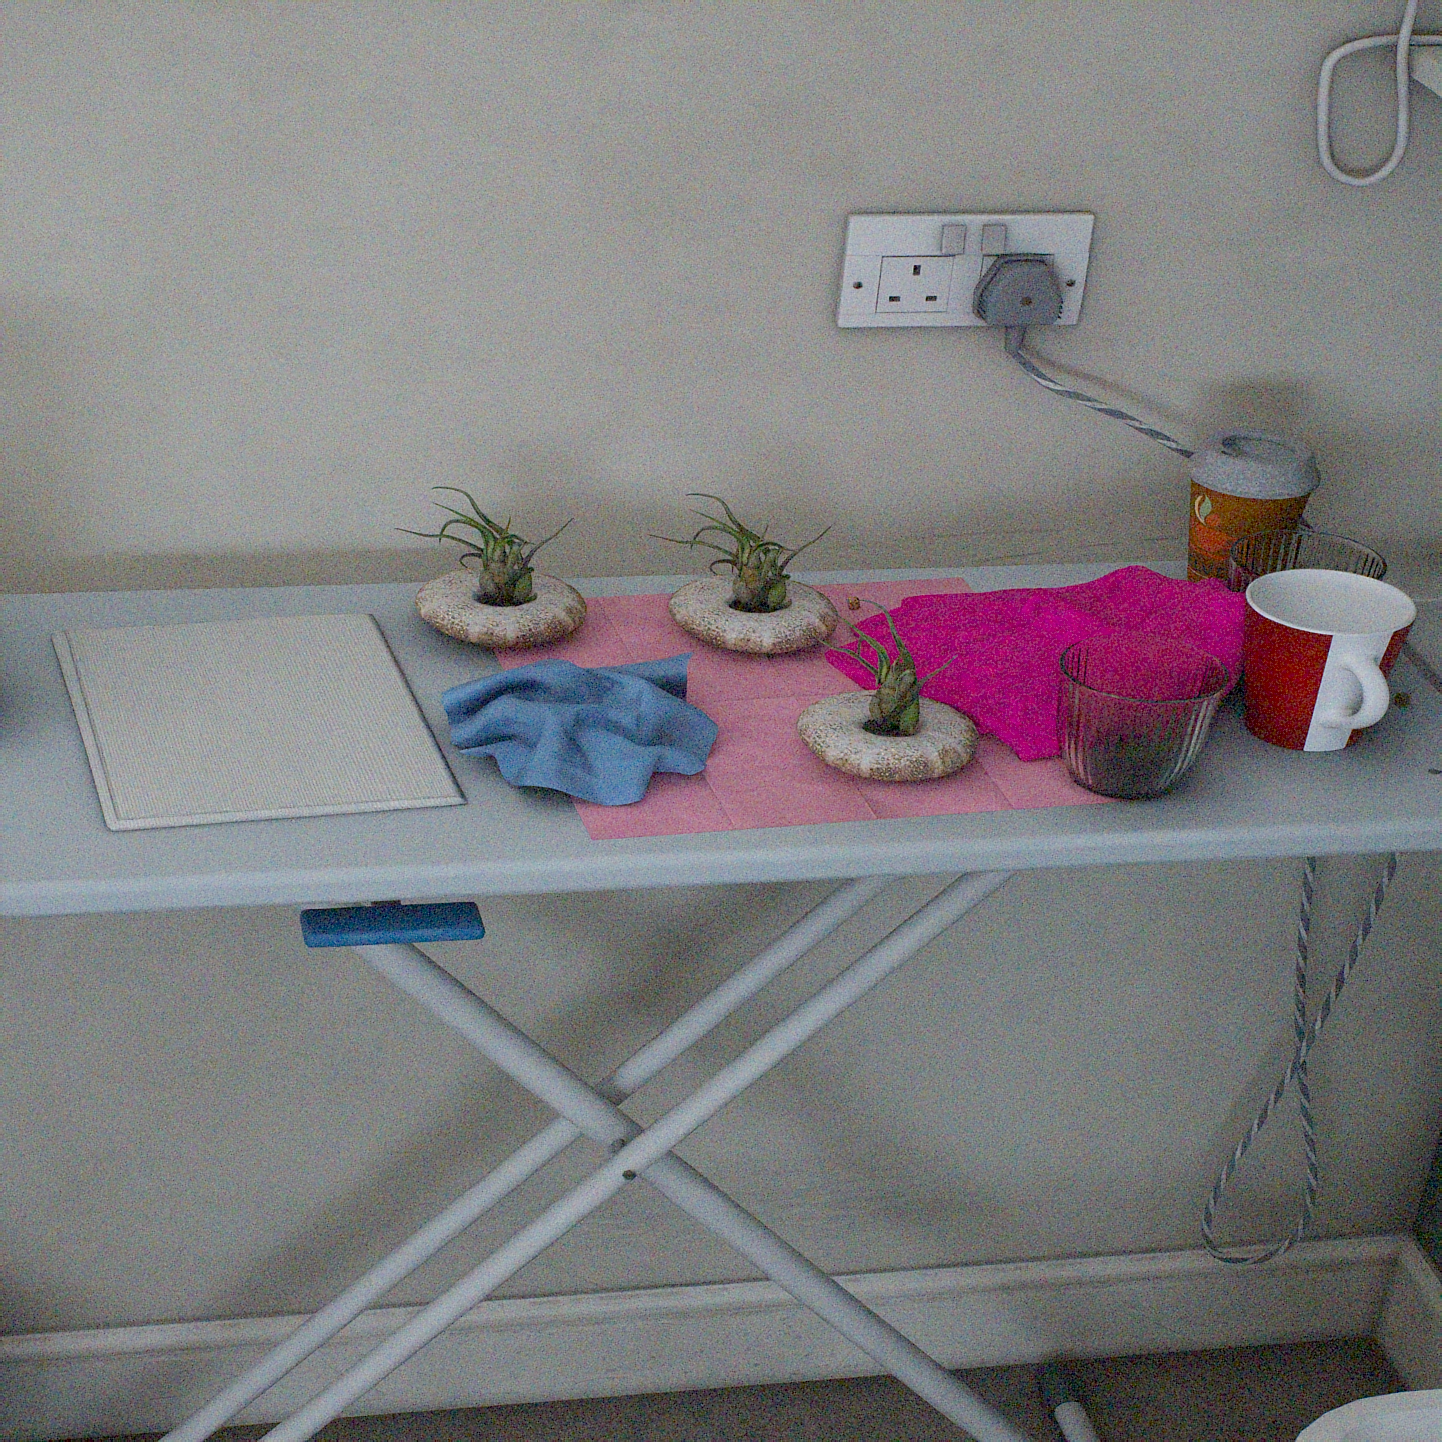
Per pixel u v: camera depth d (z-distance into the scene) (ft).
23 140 5.952
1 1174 7.456
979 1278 8.212
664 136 6.182
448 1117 7.602
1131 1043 7.862
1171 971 7.741
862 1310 7.095
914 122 6.260
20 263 6.098
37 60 5.865
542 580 6.262
